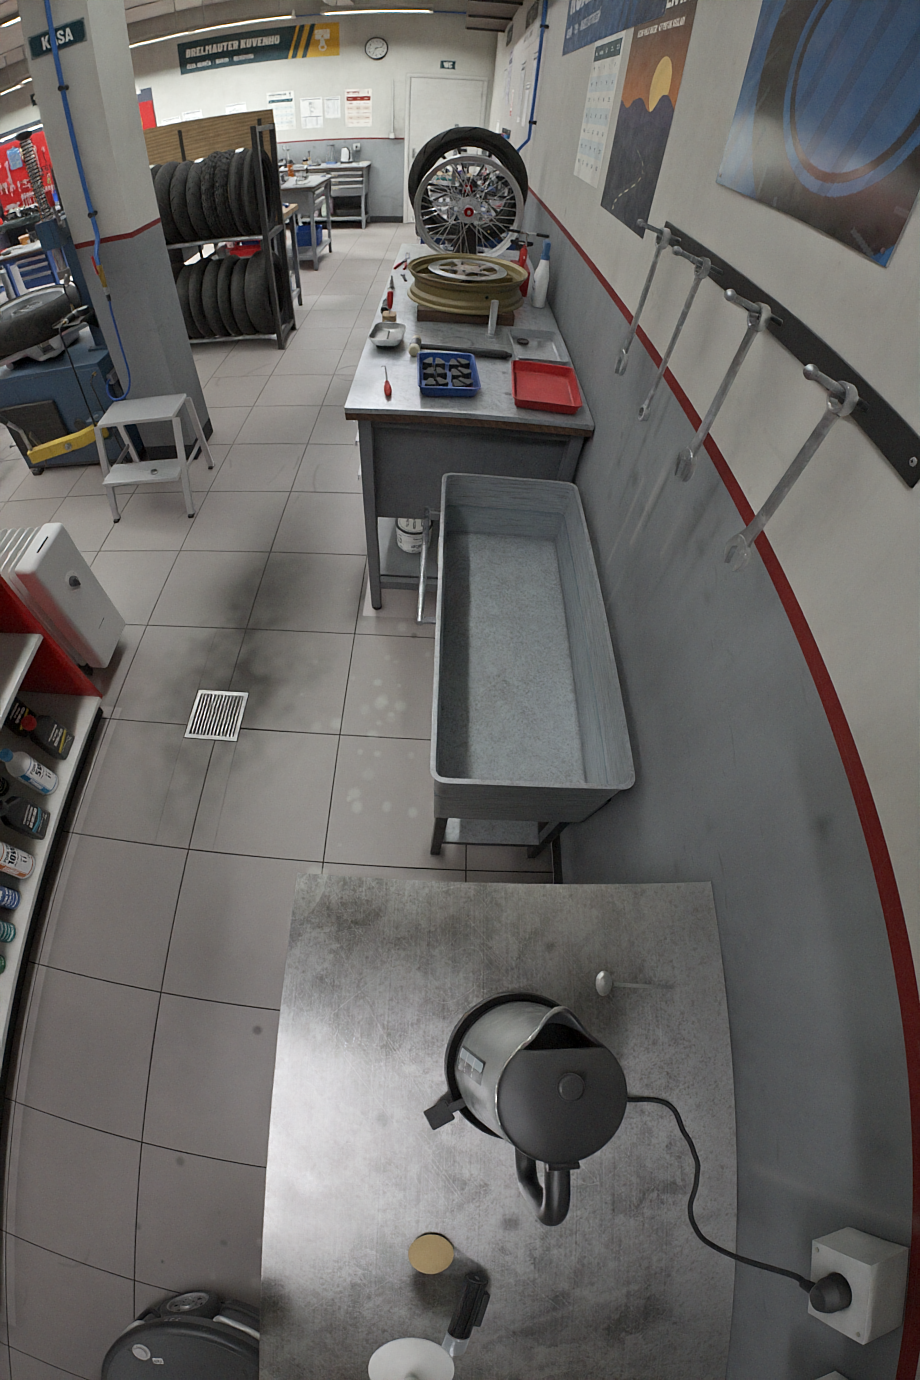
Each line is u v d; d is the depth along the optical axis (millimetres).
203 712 1810
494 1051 428
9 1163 942
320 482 2529
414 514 1742
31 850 1379
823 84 311
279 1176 464
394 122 4882
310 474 2565
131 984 1296
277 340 3364
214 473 2562
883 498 399
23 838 1396
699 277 641
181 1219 949
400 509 1725
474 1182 472
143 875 1475
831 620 482
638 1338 344
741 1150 474
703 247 674
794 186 428
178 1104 1130
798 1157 380
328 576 2175
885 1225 238
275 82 4322
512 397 1371
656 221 842
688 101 612
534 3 1754
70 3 746
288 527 2337
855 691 444
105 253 1653
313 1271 401
